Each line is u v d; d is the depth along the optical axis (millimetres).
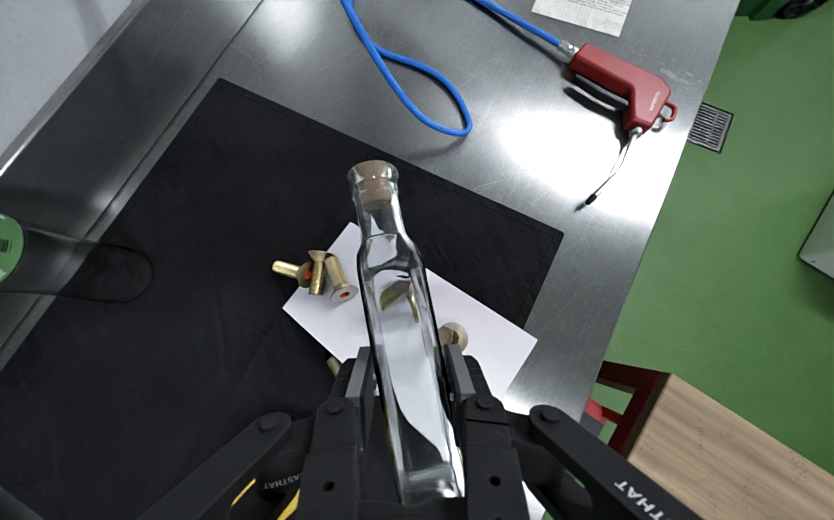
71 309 367
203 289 366
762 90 1371
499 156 389
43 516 321
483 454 73
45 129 311
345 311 331
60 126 321
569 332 341
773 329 1157
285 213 383
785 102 1354
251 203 388
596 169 381
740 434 340
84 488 325
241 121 414
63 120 321
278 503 87
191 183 397
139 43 349
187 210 389
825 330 1149
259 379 342
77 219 371
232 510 85
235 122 414
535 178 381
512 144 392
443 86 415
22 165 308
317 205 384
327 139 403
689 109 393
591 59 388
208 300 362
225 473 74
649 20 425
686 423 345
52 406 344
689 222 1256
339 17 446
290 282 364
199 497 69
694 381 1129
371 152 396
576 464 76
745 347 1147
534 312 347
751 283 1195
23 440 337
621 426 379
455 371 116
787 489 328
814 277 1191
